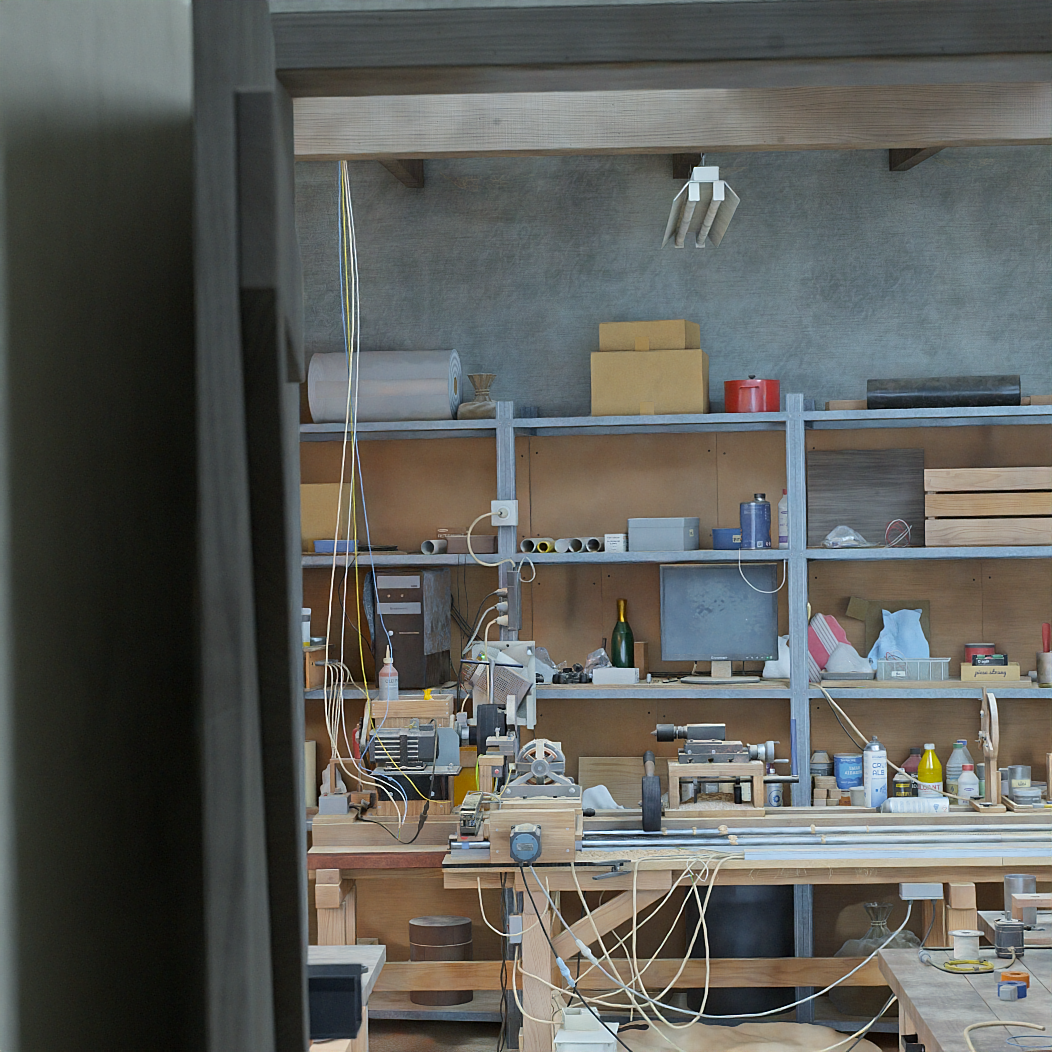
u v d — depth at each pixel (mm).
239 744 1275
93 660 1670
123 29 1818
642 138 5326
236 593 1275
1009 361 8349
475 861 7158
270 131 1302
